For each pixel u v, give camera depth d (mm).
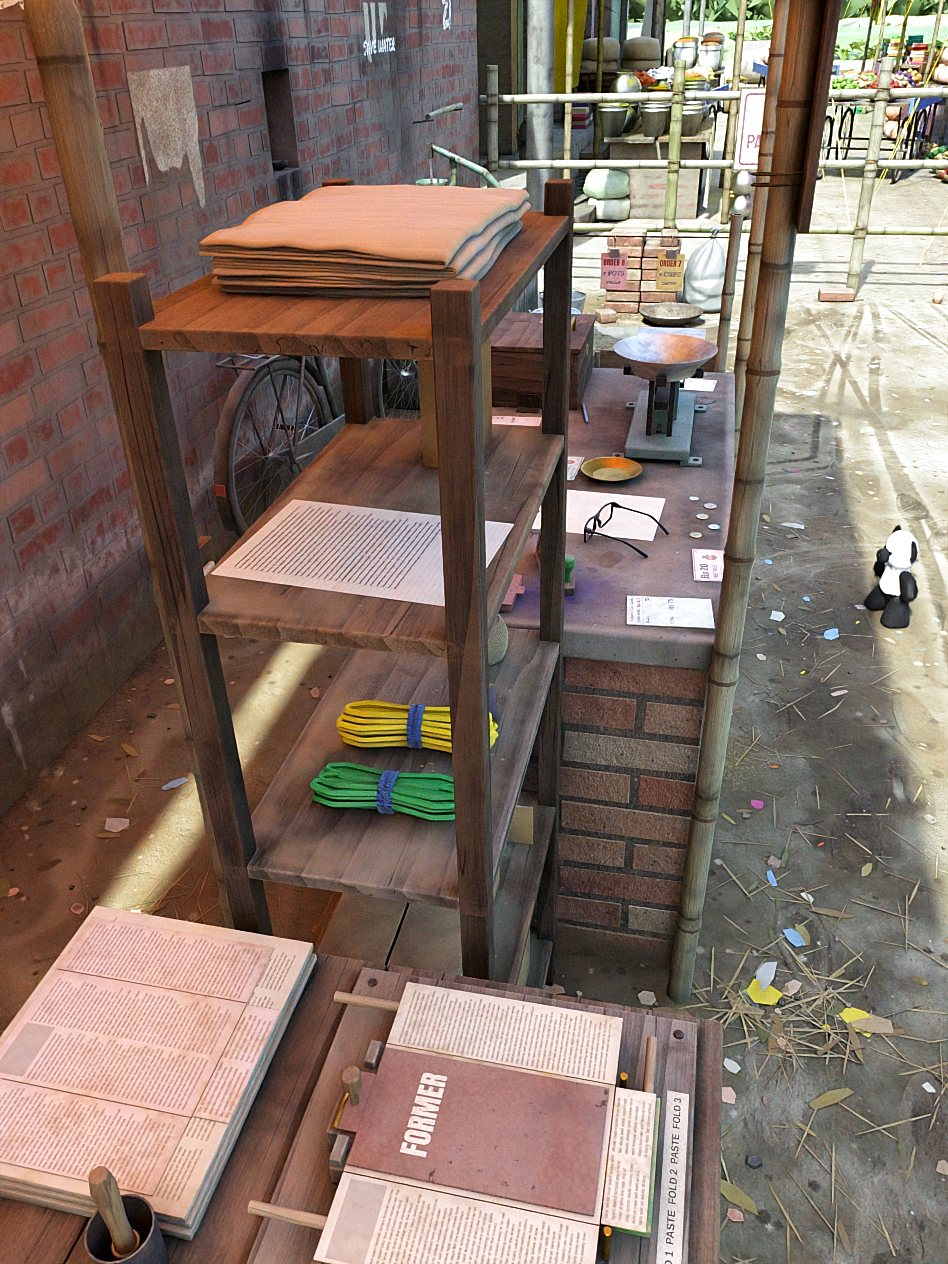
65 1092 1033
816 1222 1692
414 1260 868
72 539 2809
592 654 1746
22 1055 1072
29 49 2446
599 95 6689
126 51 2842
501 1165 935
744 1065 1946
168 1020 1105
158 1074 1048
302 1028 1133
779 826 2507
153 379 923
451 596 963
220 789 1174
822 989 2090
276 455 3653
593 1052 1036
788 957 2161
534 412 2663
